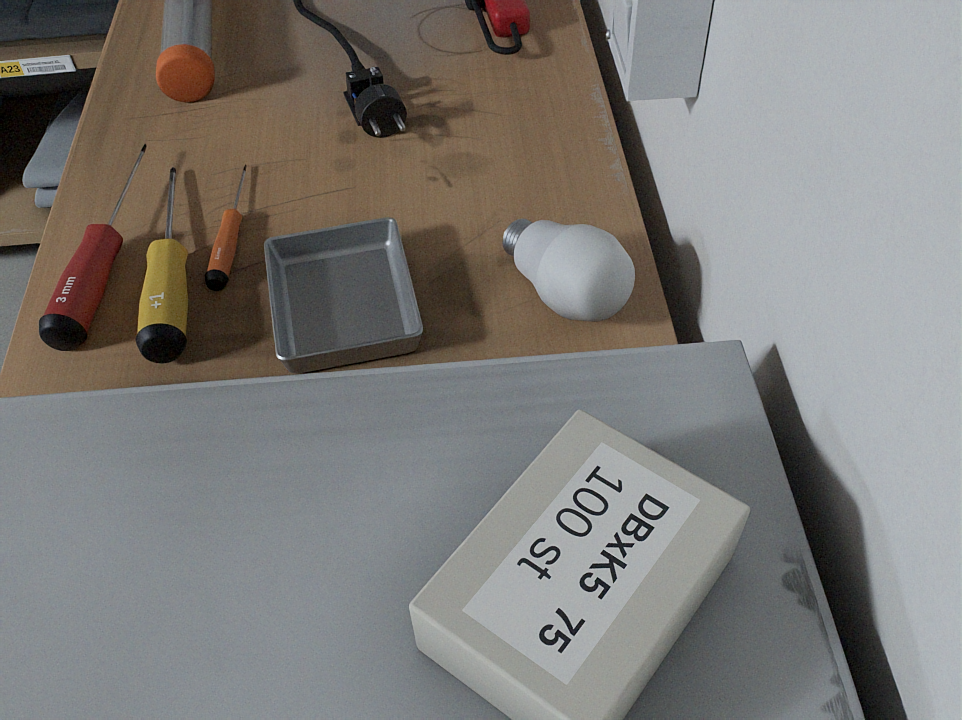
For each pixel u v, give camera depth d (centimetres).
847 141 37.3
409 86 77.6
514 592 33.9
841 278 39.0
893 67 32.9
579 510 36.0
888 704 37.2
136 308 62.5
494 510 36.1
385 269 63.8
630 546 35.0
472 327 60.7
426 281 63.4
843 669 35.8
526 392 44.7
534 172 70.3
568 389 44.8
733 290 53.9
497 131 73.5
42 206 184.8
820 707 34.9
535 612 33.4
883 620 37.3
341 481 41.8
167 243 62.8
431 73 78.7
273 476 42.1
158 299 58.8
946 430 31.4
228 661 36.7
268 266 61.5
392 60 80.1
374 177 70.4
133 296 63.2
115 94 78.1
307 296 62.4
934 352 31.8
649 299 61.9
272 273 61.5
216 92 77.9
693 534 35.2
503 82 77.7
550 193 68.7
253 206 68.6
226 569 39.2
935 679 33.2
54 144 184.0
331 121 74.9
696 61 55.6
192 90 75.9
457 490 41.4
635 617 33.2
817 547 43.9
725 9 50.9
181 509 41.1
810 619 37.2
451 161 71.3
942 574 32.3
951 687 32.1
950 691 32.2
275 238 63.3
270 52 81.4
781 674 35.8
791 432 46.3
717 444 42.6
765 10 45.0
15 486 42.0
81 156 73.0
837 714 34.8
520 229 62.3
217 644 37.1
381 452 42.7
